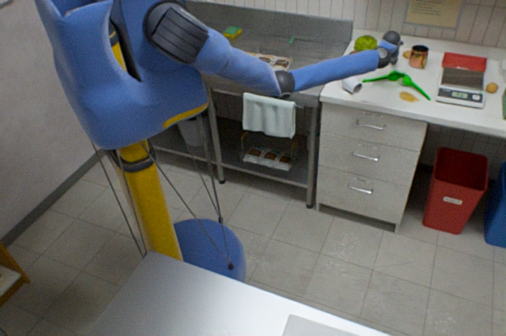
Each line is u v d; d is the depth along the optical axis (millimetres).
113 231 2573
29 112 2434
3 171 2369
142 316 1220
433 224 2464
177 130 2991
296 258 2375
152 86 1341
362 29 2382
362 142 2128
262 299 1246
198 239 2273
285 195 2745
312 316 1201
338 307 2143
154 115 1351
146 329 1190
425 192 2718
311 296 2195
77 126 2804
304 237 2483
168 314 1222
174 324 1198
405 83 2020
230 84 2226
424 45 2297
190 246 2240
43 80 2471
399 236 2463
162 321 1206
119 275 2334
